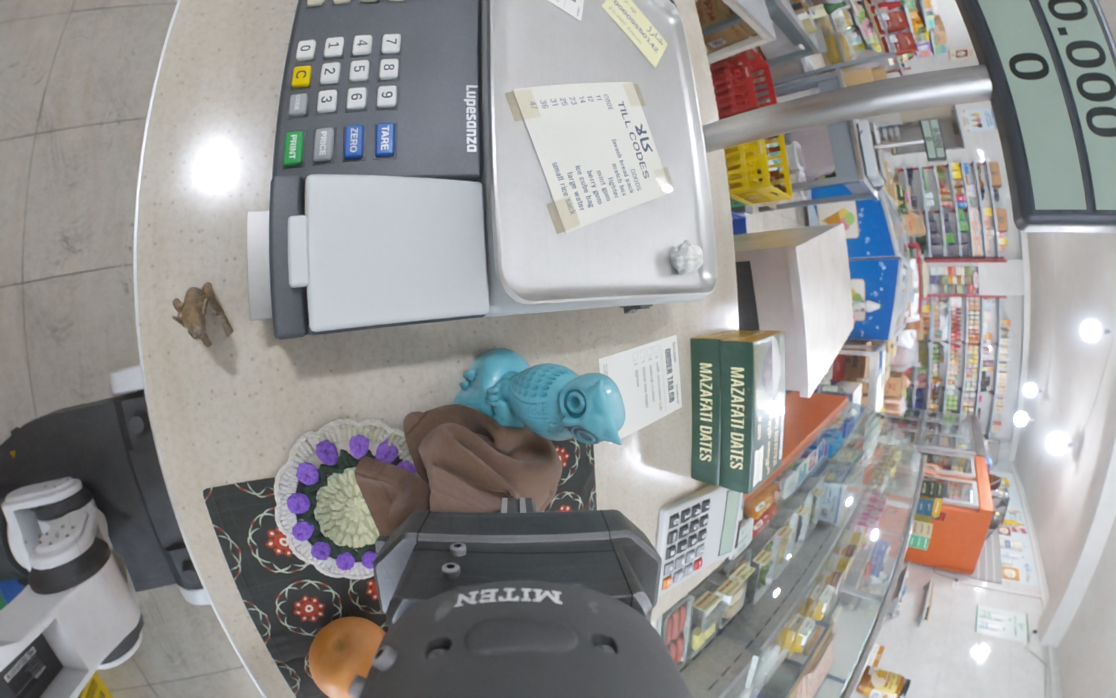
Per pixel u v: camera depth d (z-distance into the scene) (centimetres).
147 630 58.9
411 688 5.6
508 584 8.9
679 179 33.1
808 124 26.8
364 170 20.7
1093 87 7.5
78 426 45.5
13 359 39.2
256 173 20.1
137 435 53.4
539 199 24.0
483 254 23.5
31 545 27.8
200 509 18.5
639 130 29.5
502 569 12.6
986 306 453.9
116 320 60.9
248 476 20.8
